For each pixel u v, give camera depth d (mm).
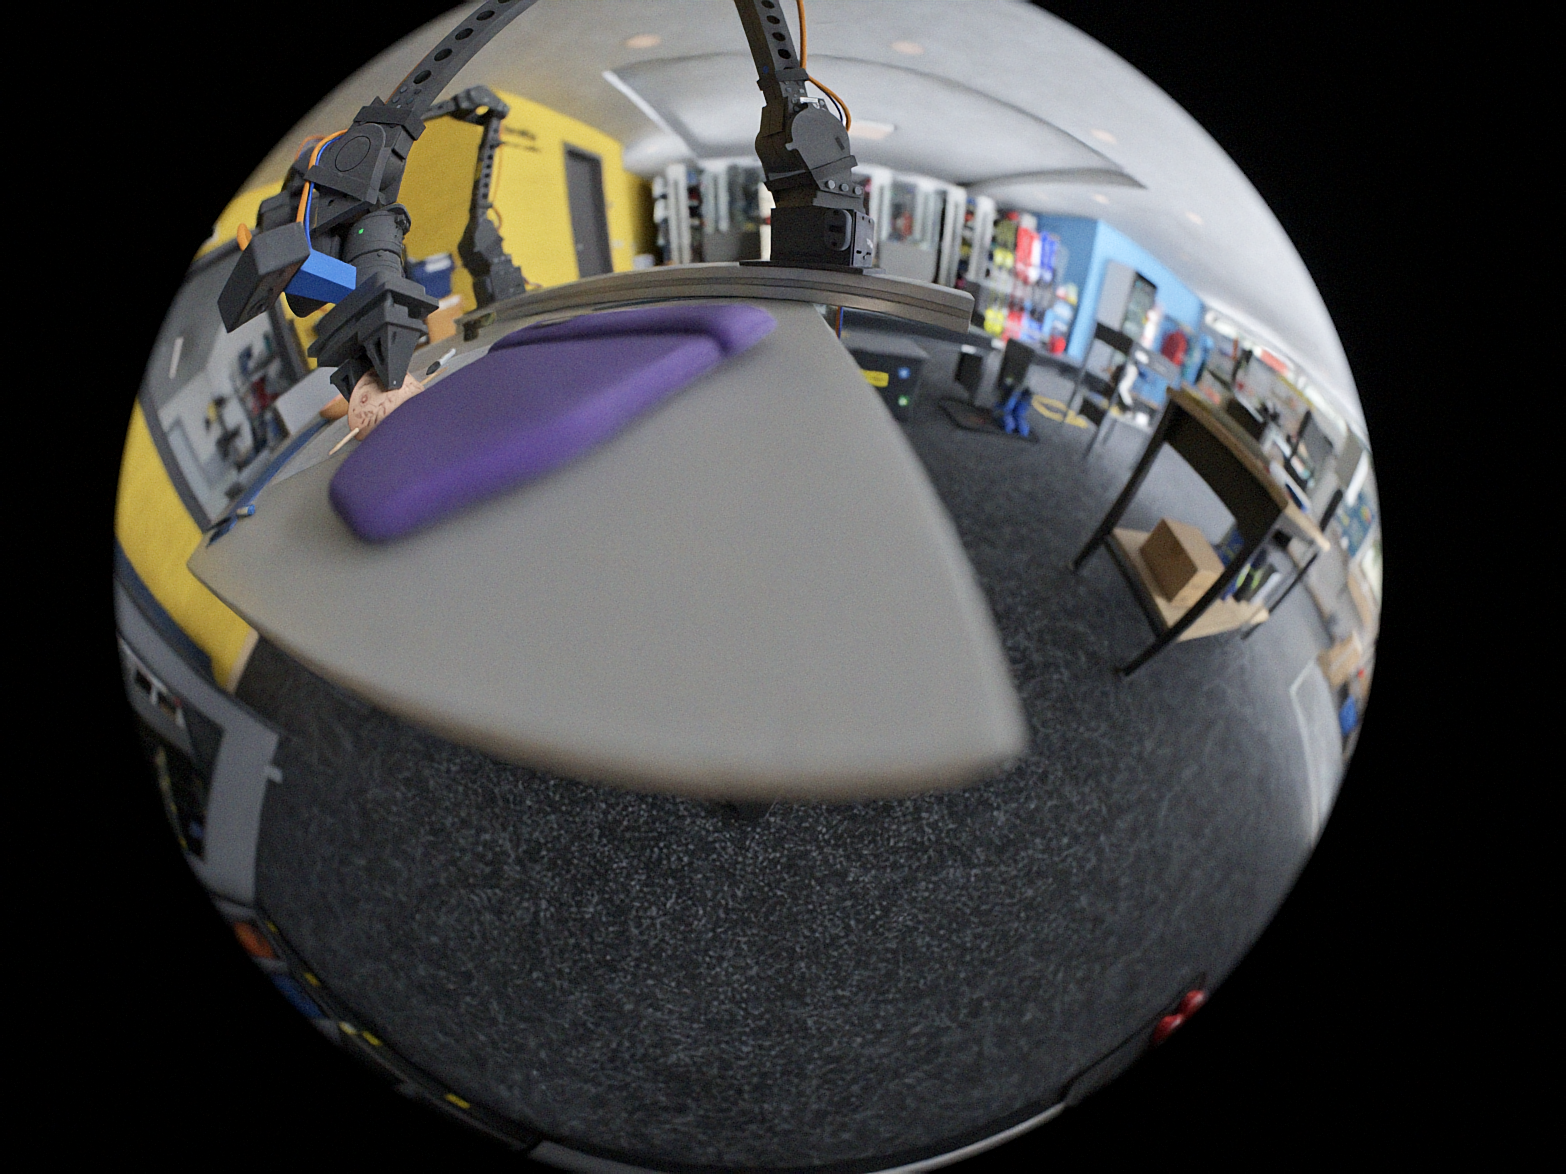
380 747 624
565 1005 302
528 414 99
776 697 59
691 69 961
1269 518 224
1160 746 549
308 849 312
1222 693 562
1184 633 565
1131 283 1956
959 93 809
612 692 59
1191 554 563
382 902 331
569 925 440
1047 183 1648
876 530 85
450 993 228
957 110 1084
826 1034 285
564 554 82
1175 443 537
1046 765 619
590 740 53
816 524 87
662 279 374
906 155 2622
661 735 54
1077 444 1756
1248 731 400
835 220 252
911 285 268
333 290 92
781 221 283
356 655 59
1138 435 2168
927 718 55
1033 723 698
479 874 476
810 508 91
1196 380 2512
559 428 96
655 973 390
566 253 2135
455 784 609
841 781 55
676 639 67
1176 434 526
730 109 1776
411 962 245
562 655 64
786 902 502
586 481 102
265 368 992
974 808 589
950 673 60
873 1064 209
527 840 554
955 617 68
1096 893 358
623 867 543
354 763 567
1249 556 296
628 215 3954
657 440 116
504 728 54
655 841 586
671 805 639
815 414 127
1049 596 957
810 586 74
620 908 482
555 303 463
